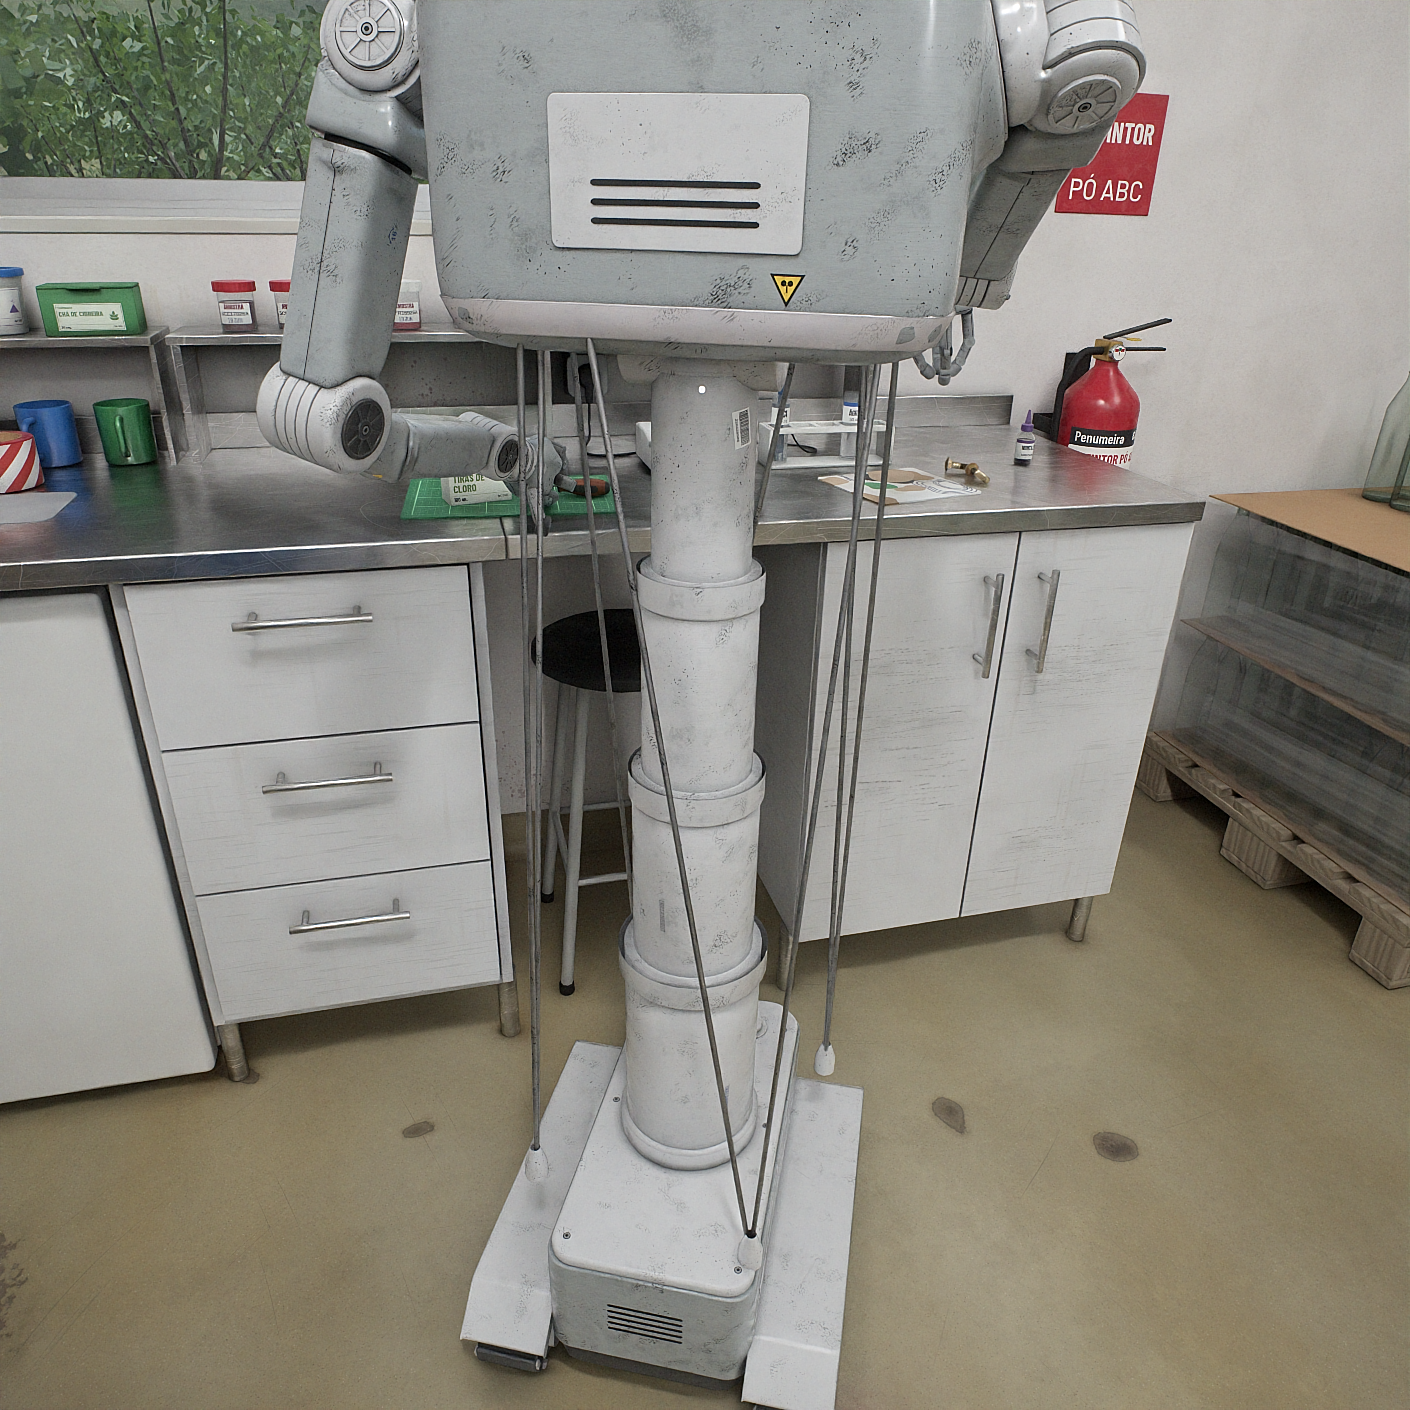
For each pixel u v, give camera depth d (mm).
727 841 1076
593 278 794
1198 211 2062
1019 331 2073
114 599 1287
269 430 958
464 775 1496
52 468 1625
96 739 1363
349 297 903
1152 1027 1833
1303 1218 1484
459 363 1828
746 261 767
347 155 863
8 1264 1371
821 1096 1503
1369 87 2043
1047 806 1815
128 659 1322
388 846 1513
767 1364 1167
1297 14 1944
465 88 756
